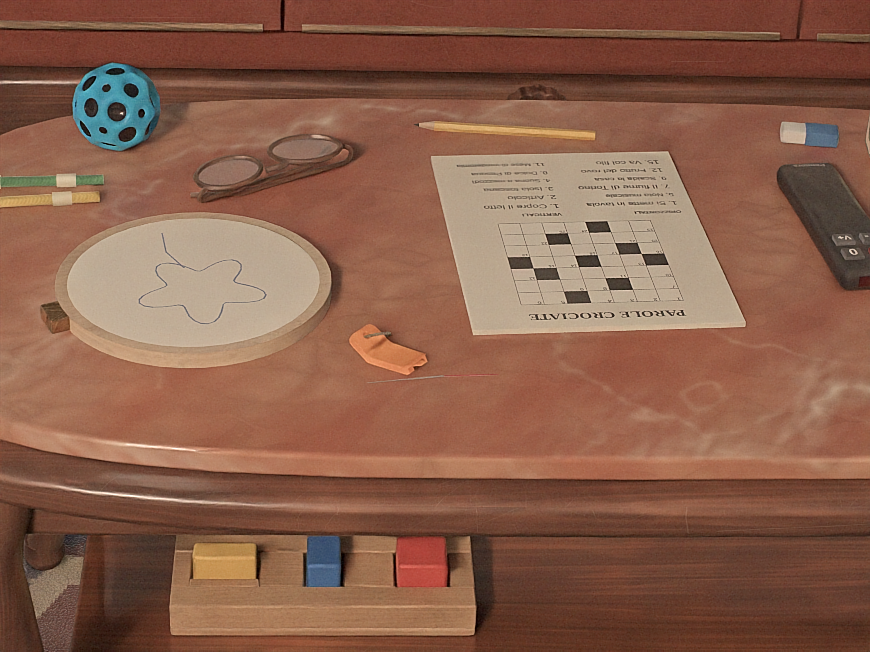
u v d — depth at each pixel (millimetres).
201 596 1550
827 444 1277
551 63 2142
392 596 1558
